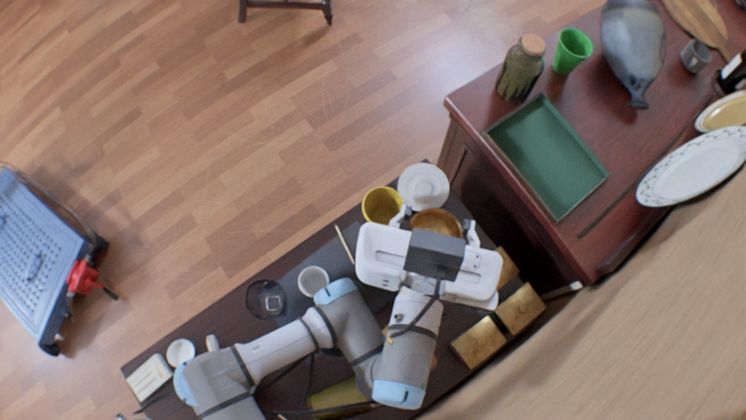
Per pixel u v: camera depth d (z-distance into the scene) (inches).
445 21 82.38
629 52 33.01
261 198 71.59
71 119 77.04
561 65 36.16
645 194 31.92
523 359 29.61
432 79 78.15
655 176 33.68
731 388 7.98
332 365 35.71
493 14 83.23
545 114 36.18
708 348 10.86
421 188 40.02
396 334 20.66
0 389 59.62
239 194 71.80
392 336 20.86
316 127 75.28
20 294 59.08
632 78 34.32
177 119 76.19
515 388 24.50
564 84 37.40
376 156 73.66
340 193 71.79
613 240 33.07
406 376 19.73
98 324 64.93
